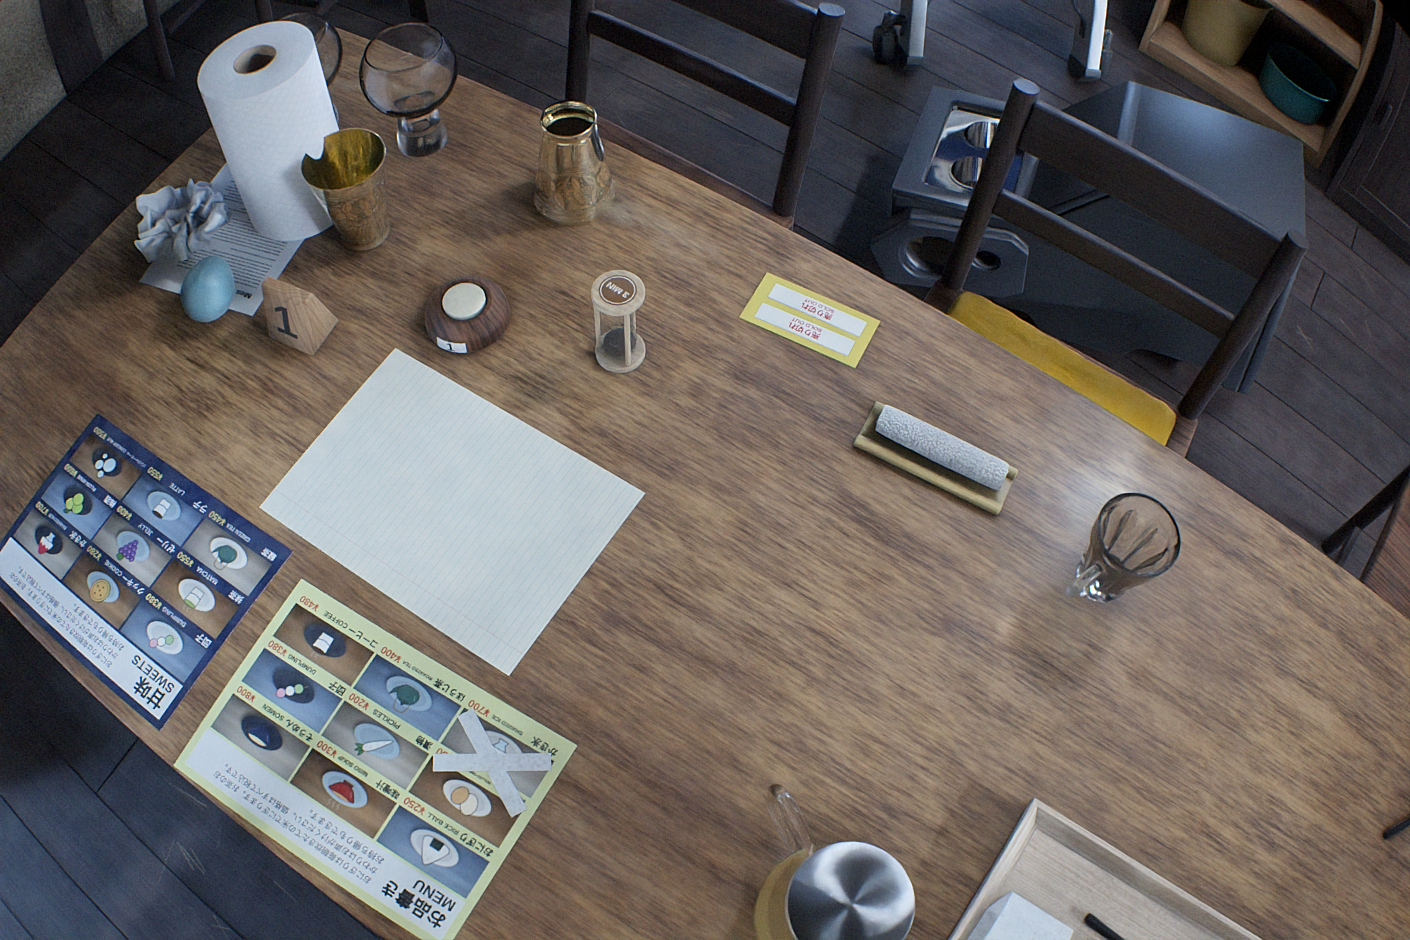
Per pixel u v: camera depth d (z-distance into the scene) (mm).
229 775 946
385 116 1233
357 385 1093
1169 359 1906
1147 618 1022
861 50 2172
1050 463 1079
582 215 1159
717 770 962
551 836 938
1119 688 996
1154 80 2198
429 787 950
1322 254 2034
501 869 926
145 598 1005
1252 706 991
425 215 1174
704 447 1075
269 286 1053
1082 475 1076
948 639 1010
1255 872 932
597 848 935
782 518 1050
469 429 1077
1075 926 910
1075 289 1773
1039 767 968
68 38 2000
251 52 982
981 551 1043
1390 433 1875
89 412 1080
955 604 1023
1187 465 1084
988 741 976
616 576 1025
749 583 1026
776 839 942
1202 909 900
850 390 1102
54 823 1551
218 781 944
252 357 1105
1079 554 1044
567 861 931
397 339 1114
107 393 1089
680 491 1057
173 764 948
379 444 1069
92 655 982
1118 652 1009
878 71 2148
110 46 2172
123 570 1015
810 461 1072
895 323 1134
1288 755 973
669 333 1122
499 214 1175
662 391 1097
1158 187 1178
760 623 1012
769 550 1038
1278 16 2138
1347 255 2041
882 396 1101
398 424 1077
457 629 1003
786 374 1107
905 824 948
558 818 944
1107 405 1381
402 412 1082
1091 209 1597
